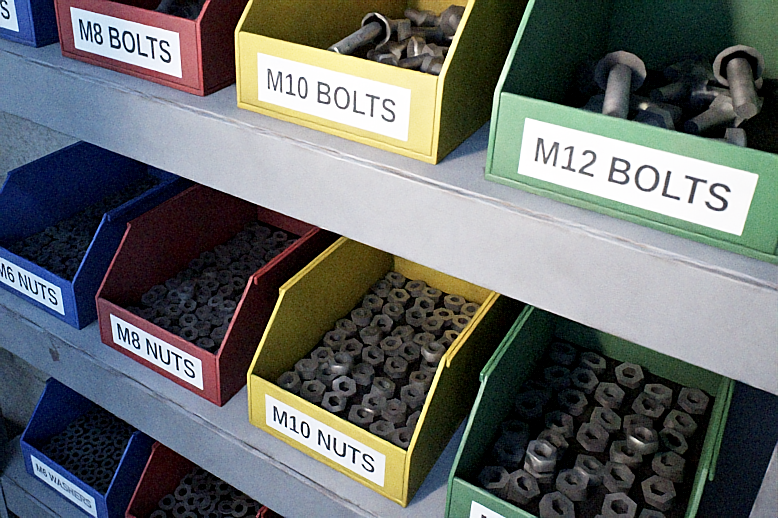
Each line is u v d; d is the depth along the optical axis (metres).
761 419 0.545
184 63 0.438
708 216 0.304
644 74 0.385
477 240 0.348
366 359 0.562
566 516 0.446
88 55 0.483
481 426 0.465
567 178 0.332
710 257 0.301
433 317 0.607
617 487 0.466
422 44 0.461
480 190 0.346
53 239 0.699
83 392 0.607
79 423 0.805
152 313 0.601
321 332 0.585
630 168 0.314
